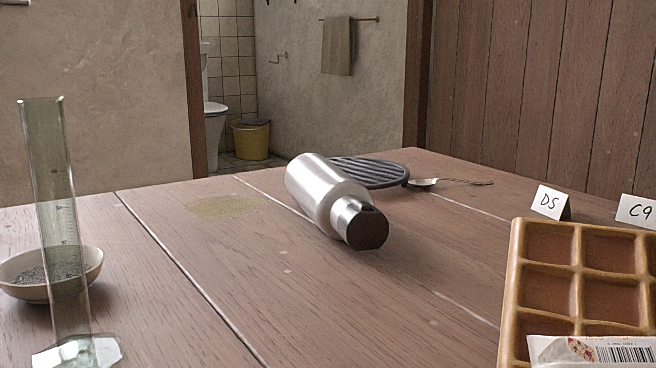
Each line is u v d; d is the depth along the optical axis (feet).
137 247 2.000
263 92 14.333
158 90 6.393
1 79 5.563
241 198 2.555
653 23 5.573
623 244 1.266
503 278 1.752
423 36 8.277
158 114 6.456
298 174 2.277
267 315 1.529
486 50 7.302
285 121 13.517
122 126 6.274
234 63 14.142
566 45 6.362
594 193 6.360
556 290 1.222
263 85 14.270
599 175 6.277
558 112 6.573
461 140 7.908
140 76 6.252
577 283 1.203
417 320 1.502
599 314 1.168
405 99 8.781
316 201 2.007
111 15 5.952
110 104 6.152
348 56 10.486
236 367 1.301
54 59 5.765
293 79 12.849
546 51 6.582
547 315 1.165
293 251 1.957
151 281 1.736
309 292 1.659
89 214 2.348
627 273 1.218
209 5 13.465
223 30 13.792
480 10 7.285
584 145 6.367
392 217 2.303
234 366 1.304
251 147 13.610
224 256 1.917
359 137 10.904
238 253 1.942
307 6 11.840
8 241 2.062
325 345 1.386
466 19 7.499
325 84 11.689
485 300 1.613
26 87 5.691
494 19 7.124
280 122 13.756
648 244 1.250
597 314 1.169
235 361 1.324
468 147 7.819
